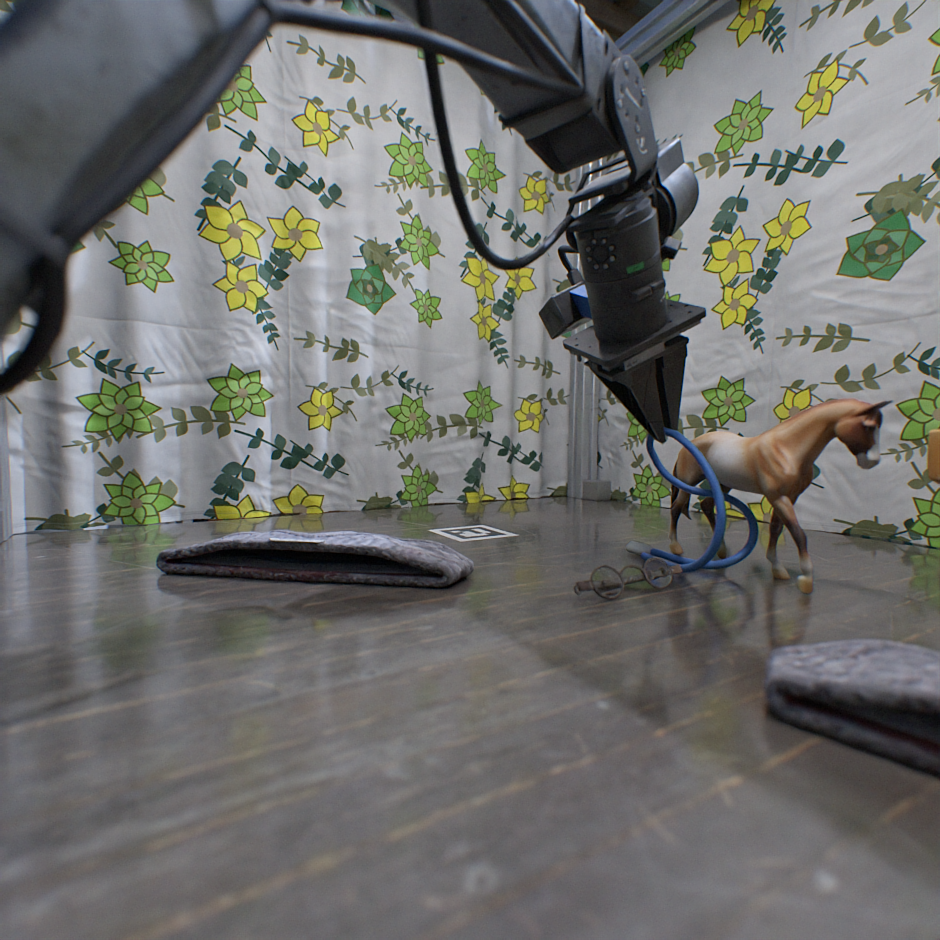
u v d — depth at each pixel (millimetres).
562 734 231
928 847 175
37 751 219
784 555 578
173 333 738
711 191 865
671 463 927
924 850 174
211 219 747
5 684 276
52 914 148
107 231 697
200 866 162
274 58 782
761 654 318
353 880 157
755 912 149
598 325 476
